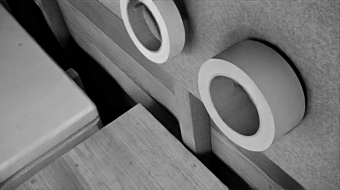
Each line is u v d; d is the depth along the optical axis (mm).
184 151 916
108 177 895
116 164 913
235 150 846
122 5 571
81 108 1093
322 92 412
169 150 922
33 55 1249
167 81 935
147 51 578
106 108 1656
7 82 1187
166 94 990
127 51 1041
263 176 808
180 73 674
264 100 397
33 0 1604
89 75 1561
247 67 405
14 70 1215
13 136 1058
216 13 486
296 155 524
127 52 1046
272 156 579
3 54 1267
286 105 407
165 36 516
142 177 886
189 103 770
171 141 936
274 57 416
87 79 1616
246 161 833
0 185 1044
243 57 416
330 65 381
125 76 1182
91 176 901
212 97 478
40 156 1087
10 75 1204
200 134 871
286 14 390
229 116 483
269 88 399
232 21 469
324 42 371
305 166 522
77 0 1137
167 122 1110
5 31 1338
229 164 918
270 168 763
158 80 979
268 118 405
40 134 1053
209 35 528
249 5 427
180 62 649
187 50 605
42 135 1050
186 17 550
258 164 795
